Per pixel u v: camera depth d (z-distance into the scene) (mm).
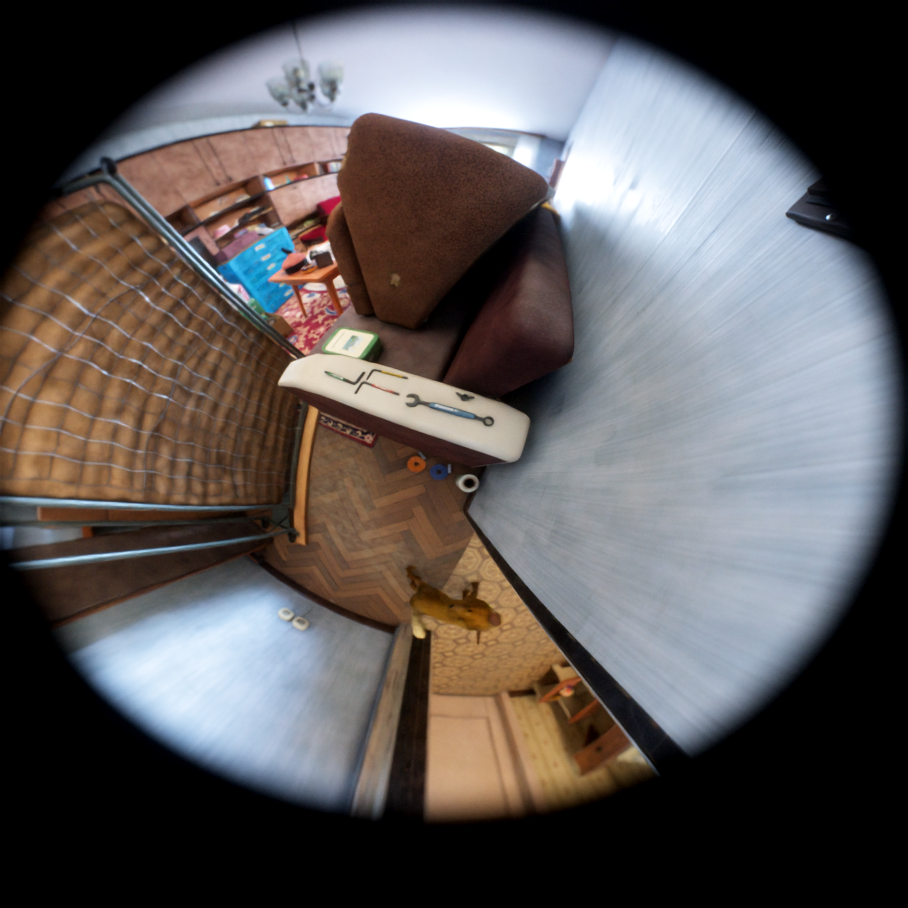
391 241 345
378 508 872
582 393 321
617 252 207
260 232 653
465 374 396
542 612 122
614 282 238
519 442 389
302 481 866
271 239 768
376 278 495
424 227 289
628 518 119
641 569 67
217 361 434
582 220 376
